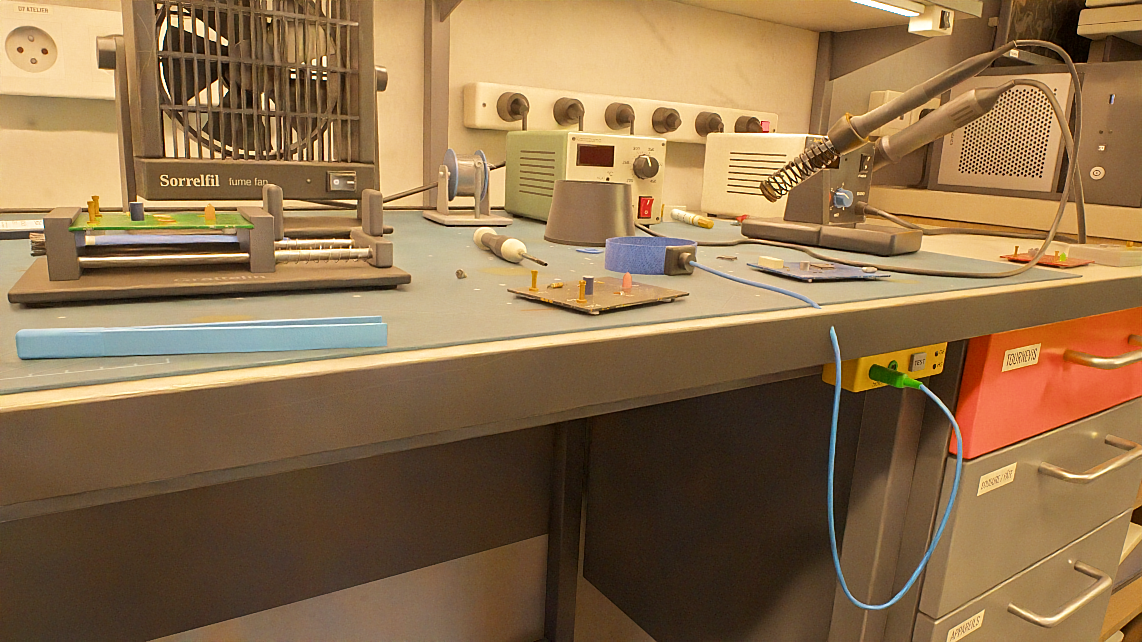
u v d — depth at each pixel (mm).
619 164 743
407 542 962
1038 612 753
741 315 379
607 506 1025
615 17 998
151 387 227
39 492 212
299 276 365
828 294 442
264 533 853
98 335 245
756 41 1148
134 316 306
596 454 1038
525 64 941
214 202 778
